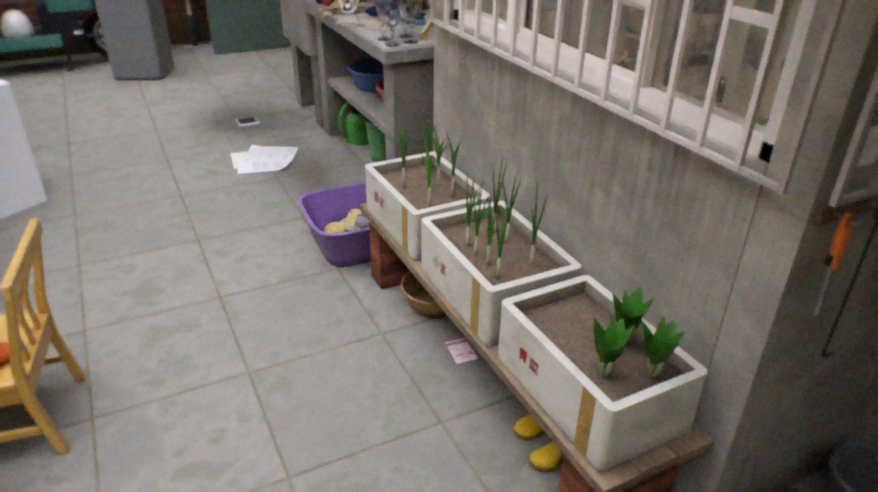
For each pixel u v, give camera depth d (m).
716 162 1.512
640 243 1.805
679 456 1.646
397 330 2.574
